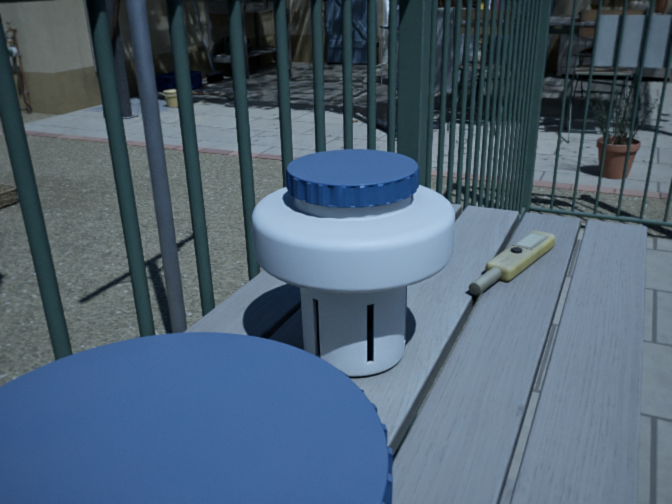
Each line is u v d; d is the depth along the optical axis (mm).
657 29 2578
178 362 348
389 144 1201
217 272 2641
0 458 281
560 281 720
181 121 640
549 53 7558
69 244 2957
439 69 6448
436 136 4726
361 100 6123
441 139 1519
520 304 672
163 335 375
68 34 5758
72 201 3531
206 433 294
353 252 465
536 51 2663
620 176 3662
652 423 1708
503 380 549
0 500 259
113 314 2330
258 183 3760
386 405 521
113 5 5258
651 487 1499
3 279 2624
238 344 364
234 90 718
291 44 8851
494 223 889
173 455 281
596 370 559
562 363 570
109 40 526
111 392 325
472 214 924
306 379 331
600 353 584
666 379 1885
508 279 716
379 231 477
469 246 817
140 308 617
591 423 494
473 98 1751
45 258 499
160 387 328
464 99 1662
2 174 4057
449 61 6362
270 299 695
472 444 475
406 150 1306
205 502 255
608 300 676
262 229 502
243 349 359
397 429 495
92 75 6079
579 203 3316
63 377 338
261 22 8607
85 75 6002
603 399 521
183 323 1855
